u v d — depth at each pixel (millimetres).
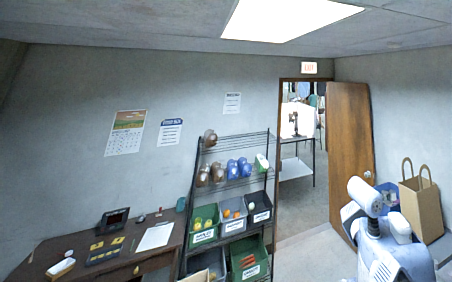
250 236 2328
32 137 1802
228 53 2776
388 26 1214
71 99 1973
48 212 1740
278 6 882
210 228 1904
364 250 1044
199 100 2474
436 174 1859
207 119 2463
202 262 2081
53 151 1838
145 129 2172
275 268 2234
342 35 1496
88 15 1018
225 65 2718
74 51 2068
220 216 2040
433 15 986
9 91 1807
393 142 2302
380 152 2441
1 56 1719
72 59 2047
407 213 1651
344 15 1011
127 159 2049
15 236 1634
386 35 1492
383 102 2505
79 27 1268
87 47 2122
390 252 970
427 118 2002
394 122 2327
